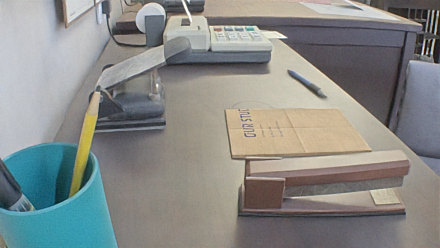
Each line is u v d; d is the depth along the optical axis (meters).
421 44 2.851
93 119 0.199
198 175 0.369
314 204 0.315
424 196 0.329
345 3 1.522
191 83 0.619
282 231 0.294
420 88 0.868
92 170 0.223
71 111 0.510
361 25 1.118
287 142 0.426
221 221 0.306
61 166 0.237
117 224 0.297
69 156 0.233
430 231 0.280
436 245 0.263
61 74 0.548
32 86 0.415
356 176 0.295
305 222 0.304
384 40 1.182
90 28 0.775
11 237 0.170
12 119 0.349
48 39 0.480
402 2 2.445
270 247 0.277
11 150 0.341
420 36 2.864
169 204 0.326
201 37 0.680
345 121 0.481
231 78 0.645
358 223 0.299
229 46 0.693
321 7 1.314
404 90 0.917
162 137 0.442
